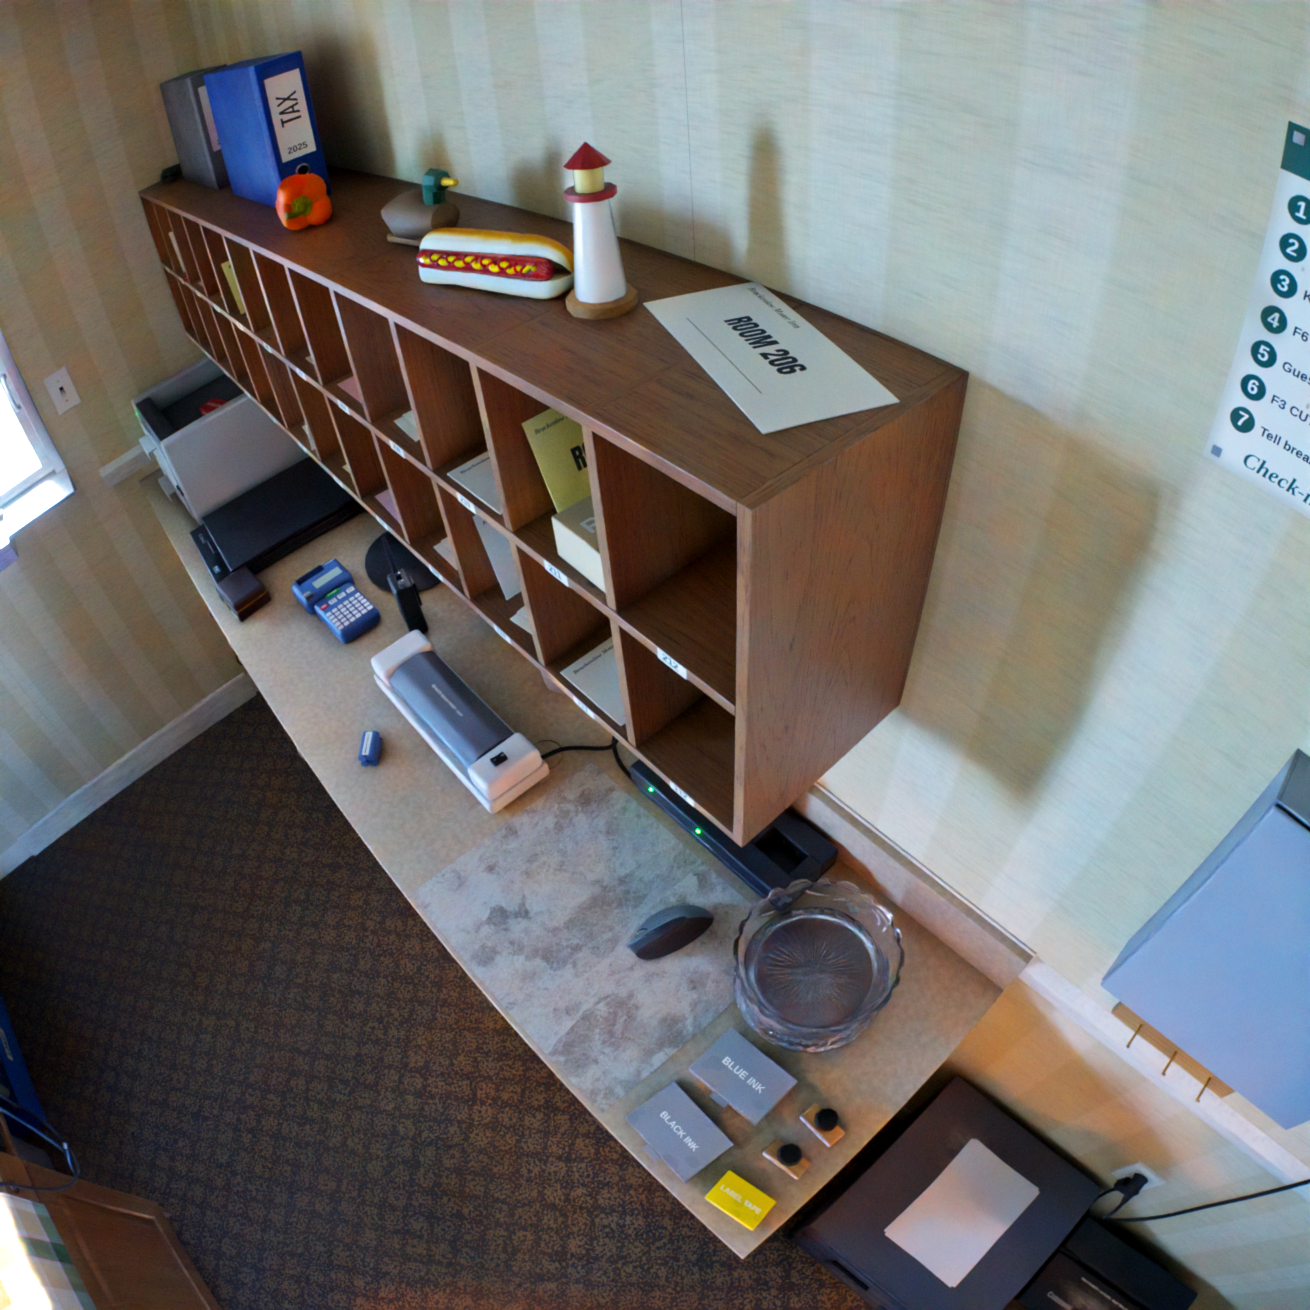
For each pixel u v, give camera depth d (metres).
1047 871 0.829
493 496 0.818
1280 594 0.463
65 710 2.074
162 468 1.840
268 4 1.001
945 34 0.413
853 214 0.569
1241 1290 0.902
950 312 0.561
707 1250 1.485
